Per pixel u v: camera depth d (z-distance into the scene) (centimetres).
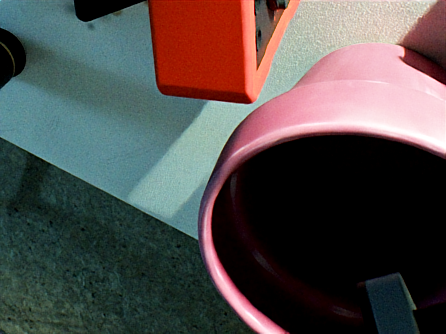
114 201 135.3
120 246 139.4
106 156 48.9
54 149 50.7
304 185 38.8
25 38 47.8
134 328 147.1
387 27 37.1
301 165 39.4
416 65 34.1
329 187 39.4
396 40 37.2
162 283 138.6
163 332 143.9
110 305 147.4
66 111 48.8
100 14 33.7
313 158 40.2
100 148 48.8
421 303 32.7
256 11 27.0
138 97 45.8
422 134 25.5
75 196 139.2
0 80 45.8
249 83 26.3
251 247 34.7
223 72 26.4
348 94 28.1
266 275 34.7
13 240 152.2
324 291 34.5
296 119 27.8
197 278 134.1
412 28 36.6
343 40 38.4
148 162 47.5
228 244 33.5
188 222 48.1
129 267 140.6
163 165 47.1
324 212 38.2
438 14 35.8
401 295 9.9
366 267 35.5
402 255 35.4
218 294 133.5
